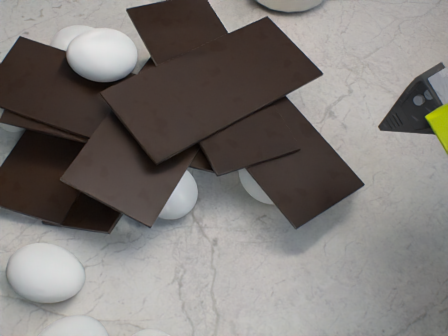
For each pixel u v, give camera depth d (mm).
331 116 621
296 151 536
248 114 533
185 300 510
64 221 534
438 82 367
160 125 511
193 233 545
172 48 564
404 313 504
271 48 577
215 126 520
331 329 496
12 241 539
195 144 528
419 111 387
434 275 523
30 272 478
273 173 520
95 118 539
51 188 551
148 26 572
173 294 513
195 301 509
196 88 538
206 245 539
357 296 512
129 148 515
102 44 529
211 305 507
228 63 559
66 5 712
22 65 560
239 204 562
